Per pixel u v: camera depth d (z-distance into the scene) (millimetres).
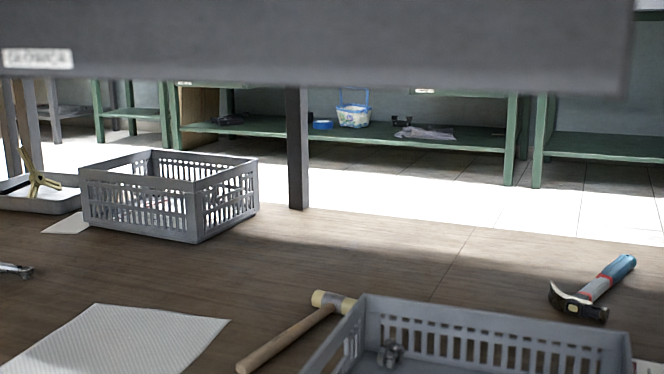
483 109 3647
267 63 528
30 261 1517
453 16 459
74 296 1320
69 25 601
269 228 1743
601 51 426
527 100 3464
